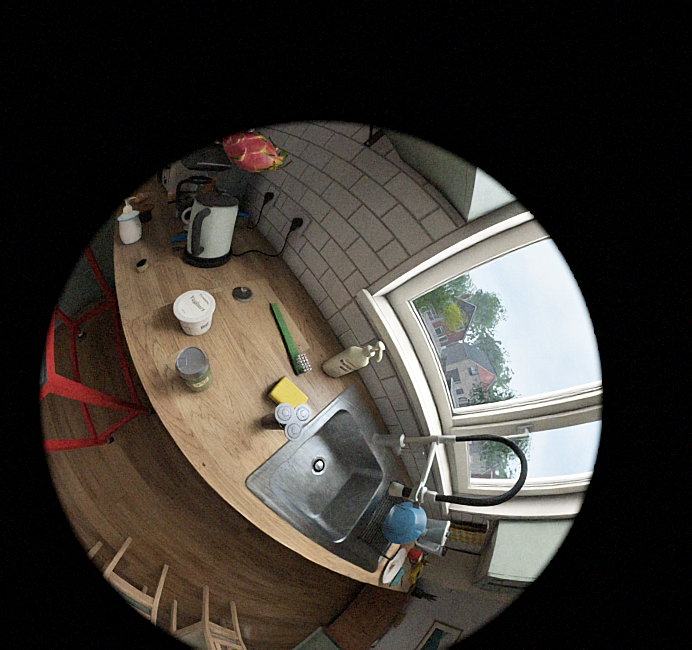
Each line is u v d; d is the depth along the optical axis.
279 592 0.881
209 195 0.135
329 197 0.246
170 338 0.265
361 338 0.521
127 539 0.345
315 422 0.465
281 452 0.388
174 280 0.263
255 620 0.598
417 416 0.543
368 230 0.277
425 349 0.497
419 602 0.848
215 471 0.290
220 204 0.160
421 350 0.510
